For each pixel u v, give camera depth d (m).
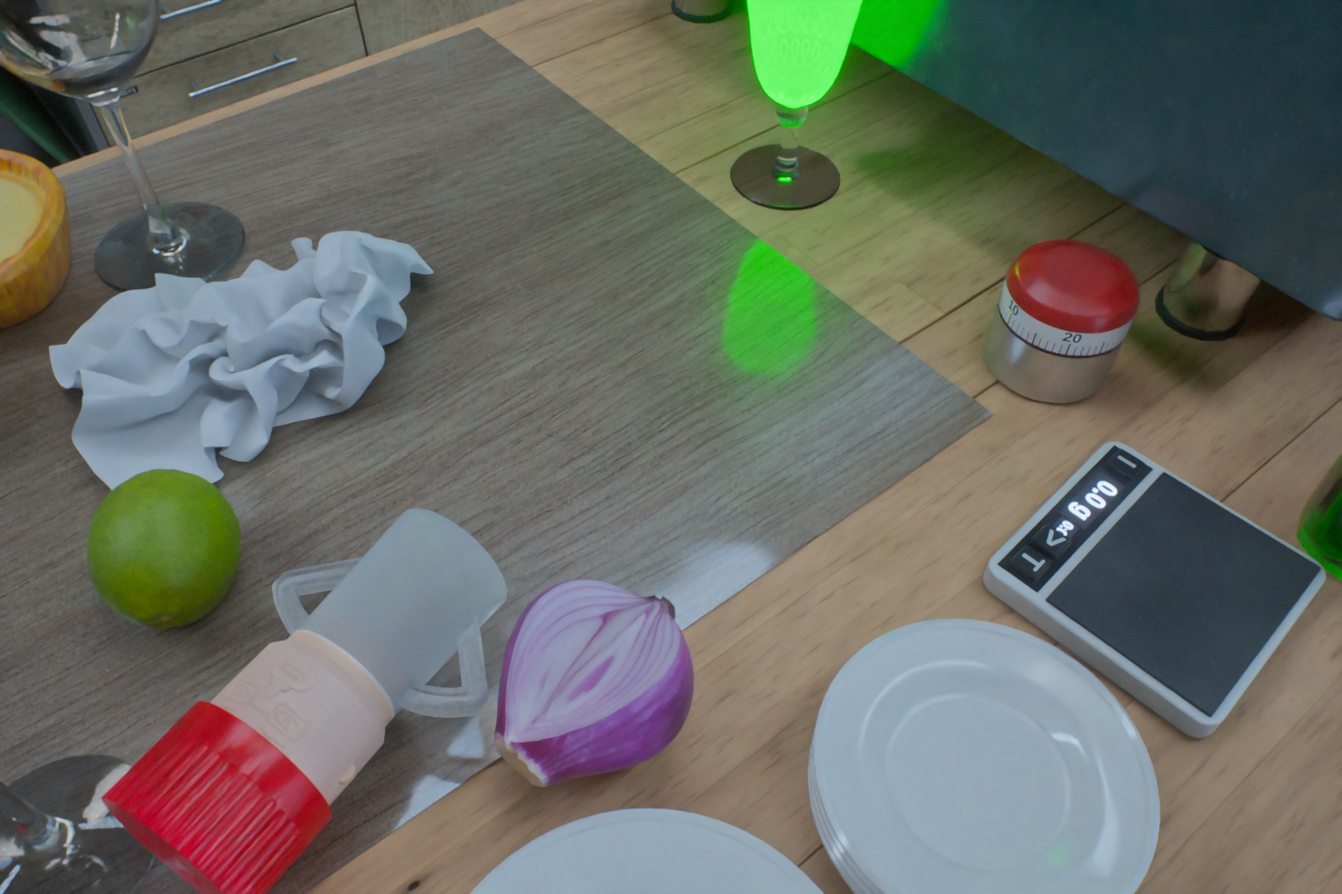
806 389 0.533
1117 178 0.505
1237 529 0.460
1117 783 0.369
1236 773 0.406
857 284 0.587
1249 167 0.451
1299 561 0.449
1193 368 0.547
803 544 0.472
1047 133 0.524
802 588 0.458
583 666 0.388
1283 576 0.444
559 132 0.678
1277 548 0.453
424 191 0.636
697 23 0.772
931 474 0.500
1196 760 0.409
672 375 0.539
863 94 0.712
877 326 0.565
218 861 0.329
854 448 0.508
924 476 0.499
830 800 0.361
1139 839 0.355
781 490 0.491
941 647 0.403
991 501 0.490
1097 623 0.428
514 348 0.550
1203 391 0.537
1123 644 0.422
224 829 0.332
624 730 0.360
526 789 0.399
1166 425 0.521
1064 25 0.489
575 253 0.600
